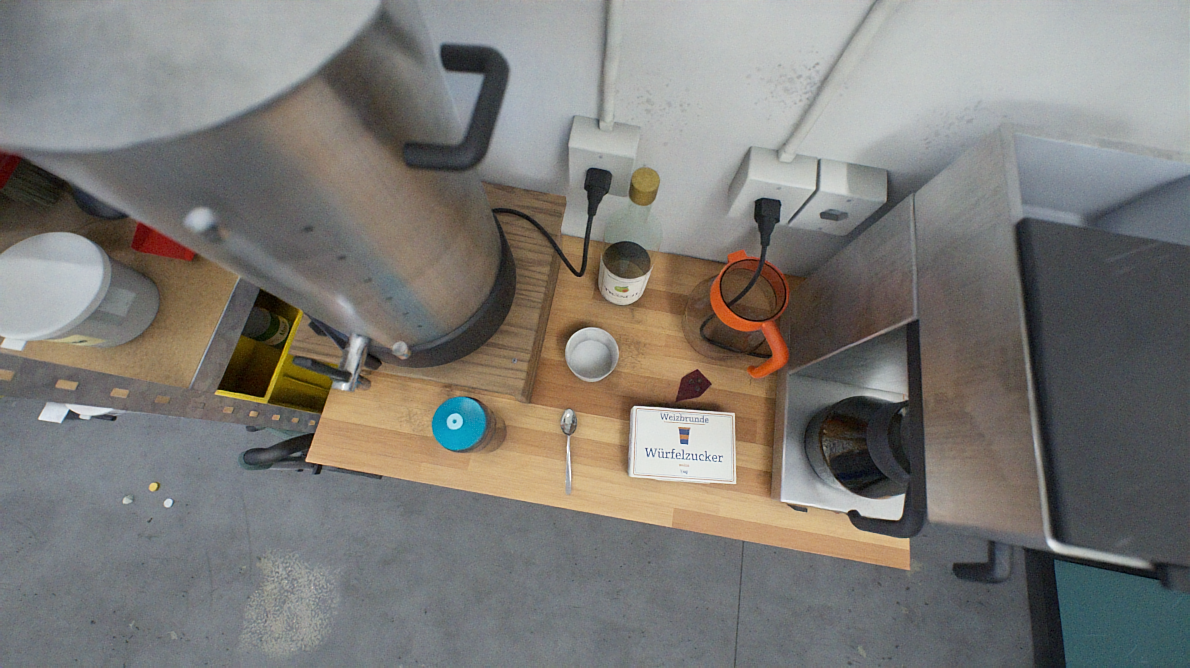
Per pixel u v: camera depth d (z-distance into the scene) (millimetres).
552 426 721
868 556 687
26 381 387
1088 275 331
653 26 419
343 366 429
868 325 517
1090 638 1271
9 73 170
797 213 582
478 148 254
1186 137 434
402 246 321
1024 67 396
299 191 233
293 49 185
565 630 1379
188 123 175
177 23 176
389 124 245
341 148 229
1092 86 402
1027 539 297
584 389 741
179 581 1369
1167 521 282
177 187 206
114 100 172
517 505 1476
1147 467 291
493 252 477
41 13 170
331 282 318
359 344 438
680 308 791
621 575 1430
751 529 690
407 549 1424
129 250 596
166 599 1354
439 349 503
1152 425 300
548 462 705
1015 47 382
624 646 1374
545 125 568
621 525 1473
